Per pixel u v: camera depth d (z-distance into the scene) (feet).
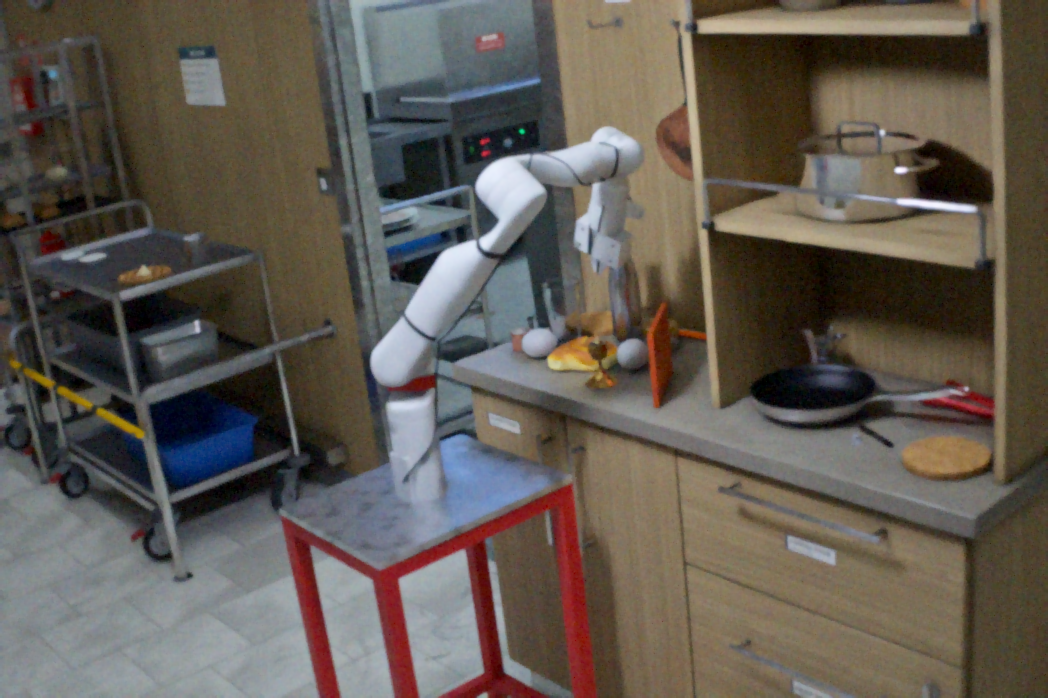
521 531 9.781
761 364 8.417
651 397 8.571
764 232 7.497
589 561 9.226
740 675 8.316
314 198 13.650
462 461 8.911
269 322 14.234
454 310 7.782
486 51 22.801
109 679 11.701
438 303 7.740
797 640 7.806
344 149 12.968
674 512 8.349
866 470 7.119
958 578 6.705
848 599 7.376
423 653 11.600
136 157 16.987
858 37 7.855
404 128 22.858
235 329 16.113
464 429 16.653
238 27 13.853
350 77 12.860
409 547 7.762
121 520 15.136
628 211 8.559
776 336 8.468
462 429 16.661
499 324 20.738
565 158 7.714
